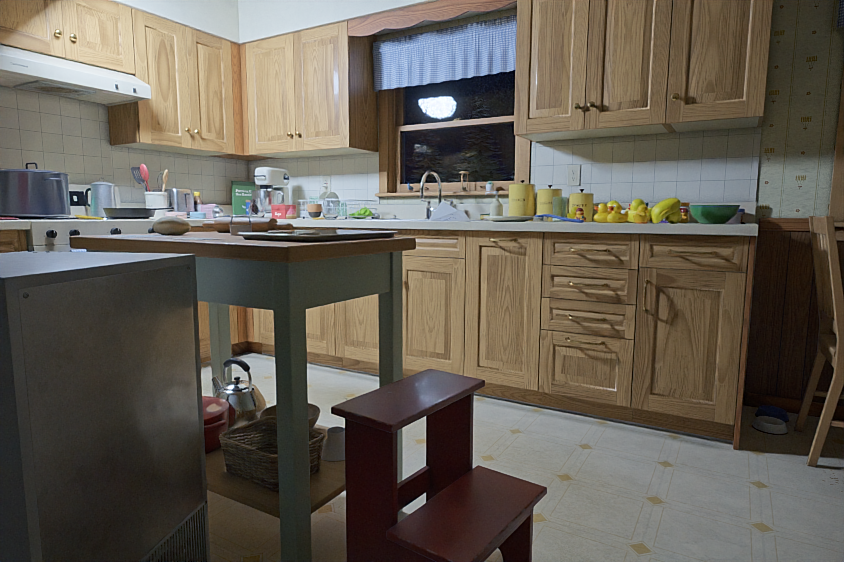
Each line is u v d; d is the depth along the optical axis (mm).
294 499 1284
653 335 2305
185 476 1230
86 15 2901
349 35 3307
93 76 2820
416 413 1222
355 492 1278
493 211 2912
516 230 2533
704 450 2185
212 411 1647
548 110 2739
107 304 978
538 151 3099
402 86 3439
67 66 2740
